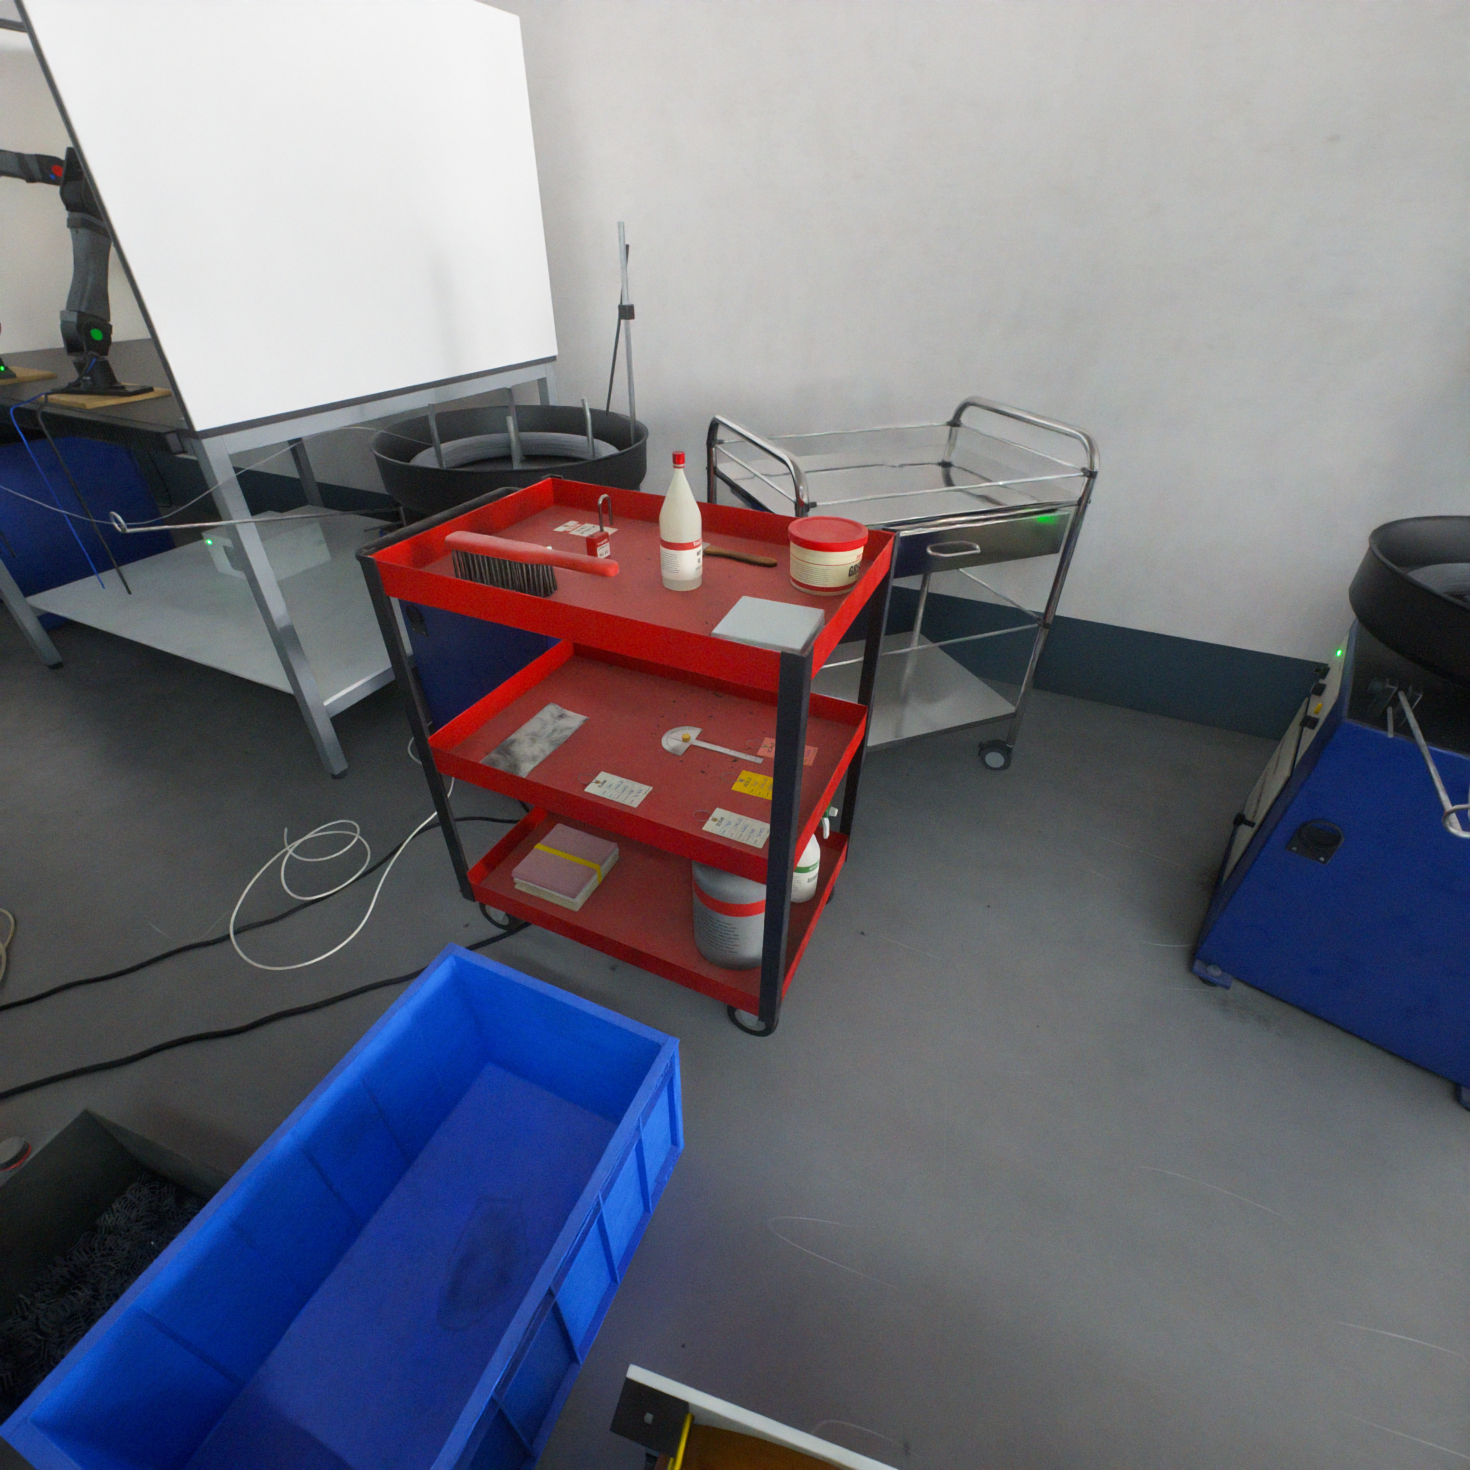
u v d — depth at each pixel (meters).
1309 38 1.399
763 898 1.181
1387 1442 0.891
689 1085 1.247
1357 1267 1.042
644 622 0.855
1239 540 1.894
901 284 1.890
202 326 1.334
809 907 1.406
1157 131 1.550
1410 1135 1.197
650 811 1.141
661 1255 1.041
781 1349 0.956
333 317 1.555
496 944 1.483
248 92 1.305
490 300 1.934
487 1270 1.011
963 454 1.819
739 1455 0.648
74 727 2.084
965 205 1.749
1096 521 2.006
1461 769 1.045
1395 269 1.518
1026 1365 0.946
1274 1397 0.924
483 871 1.445
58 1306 0.954
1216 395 1.751
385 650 2.018
